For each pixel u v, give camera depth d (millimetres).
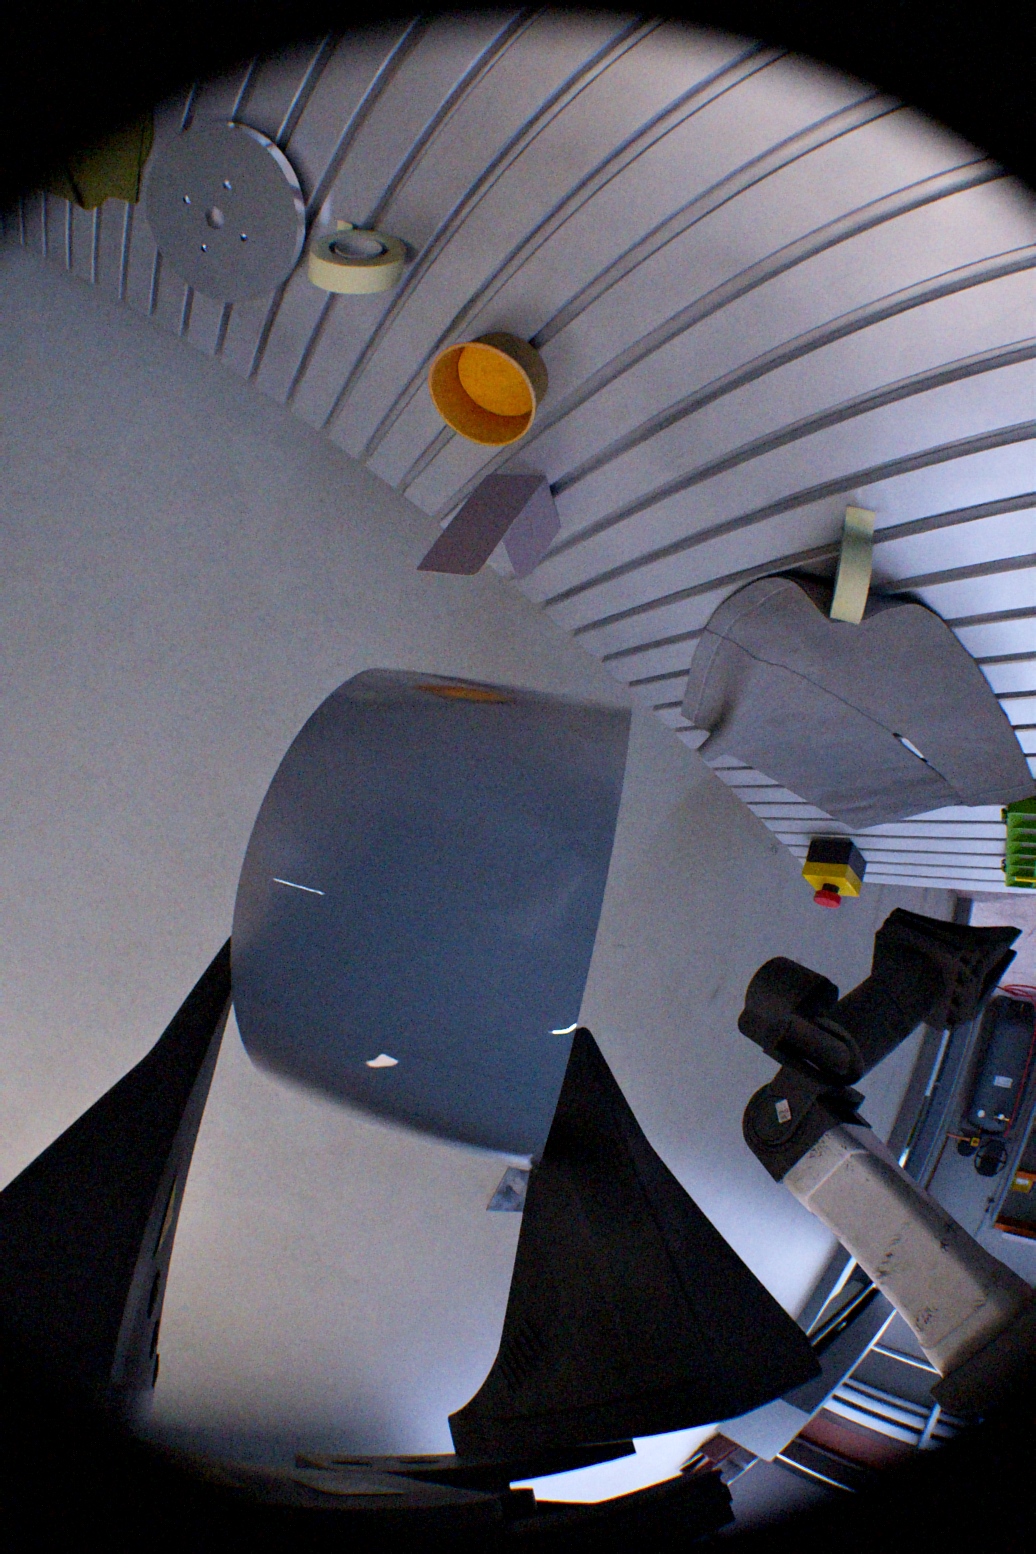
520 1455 51
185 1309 322
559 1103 95
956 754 392
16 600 295
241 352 317
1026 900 1811
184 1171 60
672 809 736
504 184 162
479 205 177
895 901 1402
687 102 100
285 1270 399
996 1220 2285
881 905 1313
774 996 364
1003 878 531
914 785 475
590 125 120
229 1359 332
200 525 387
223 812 410
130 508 348
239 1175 390
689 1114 787
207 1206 365
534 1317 71
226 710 411
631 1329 54
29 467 284
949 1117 2932
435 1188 514
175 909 383
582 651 640
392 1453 419
